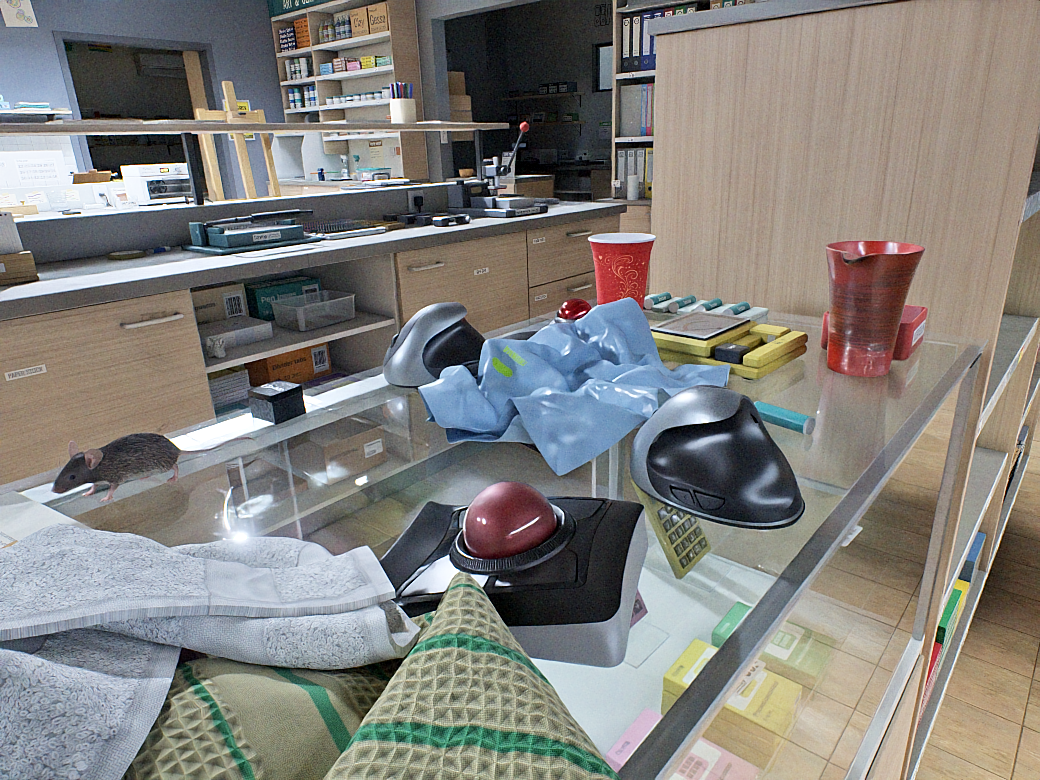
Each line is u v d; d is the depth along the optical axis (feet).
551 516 1.111
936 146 2.656
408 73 19.494
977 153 2.578
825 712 2.502
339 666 0.884
